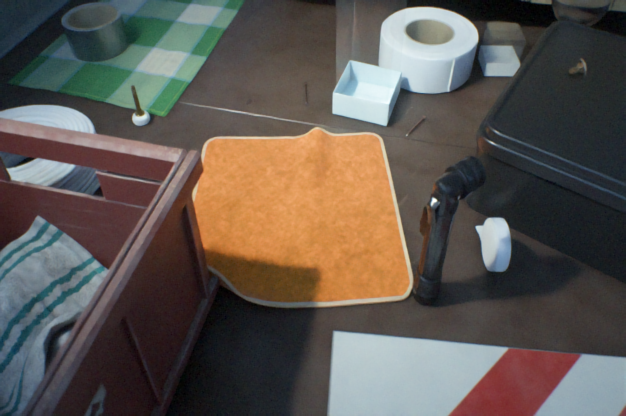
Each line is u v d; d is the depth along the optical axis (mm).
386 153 689
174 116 741
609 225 520
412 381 465
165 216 371
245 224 593
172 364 450
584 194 512
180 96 774
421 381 465
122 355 361
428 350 486
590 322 513
